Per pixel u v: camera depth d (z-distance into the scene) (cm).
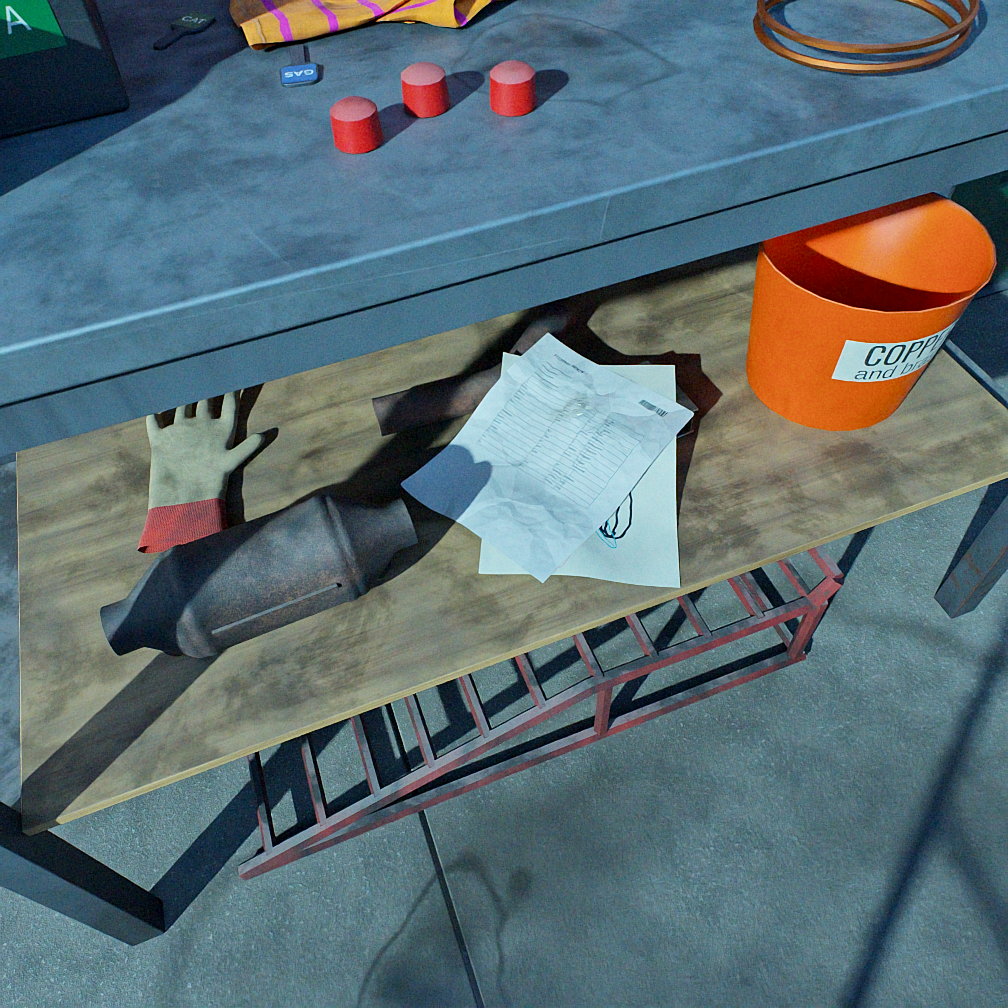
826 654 117.6
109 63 46.3
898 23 50.7
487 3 53.1
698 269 117.0
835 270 103.0
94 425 42.1
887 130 45.0
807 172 45.1
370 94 48.4
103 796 75.0
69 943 99.4
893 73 47.1
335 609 85.7
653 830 104.1
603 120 45.5
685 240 47.2
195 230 40.9
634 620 102.1
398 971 95.8
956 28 45.0
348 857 103.7
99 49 45.5
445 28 53.2
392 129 45.9
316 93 48.8
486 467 95.8
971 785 105.8
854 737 110.2
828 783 106.7
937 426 97.3
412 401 97.5
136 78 50.8
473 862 102.6
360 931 98.6
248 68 51.0
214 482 95.0
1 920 101.3
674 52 49.9
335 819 100.3
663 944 96.4
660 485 91.8
